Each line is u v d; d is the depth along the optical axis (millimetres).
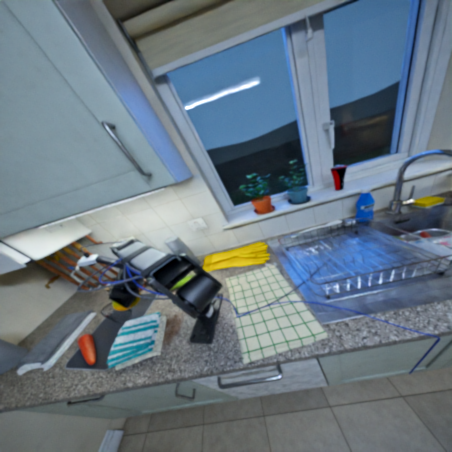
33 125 312
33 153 338
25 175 362
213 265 773
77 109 302
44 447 633
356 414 701
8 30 244
